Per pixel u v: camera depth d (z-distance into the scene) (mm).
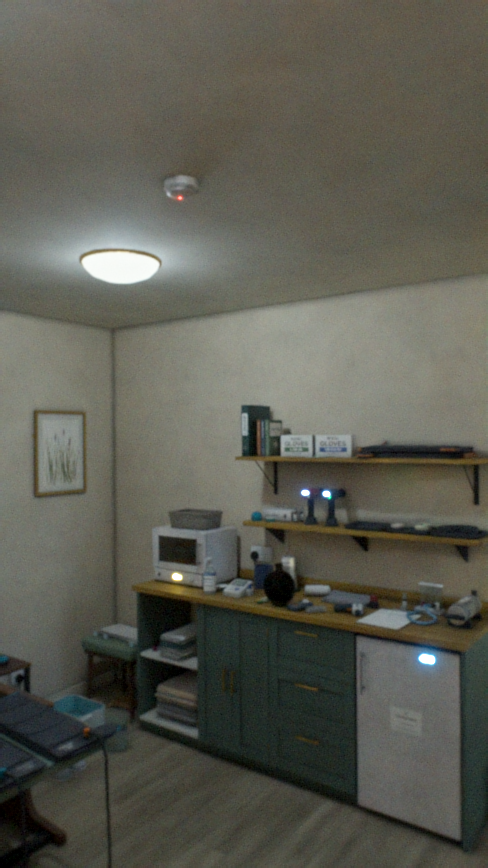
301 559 3843
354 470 3640
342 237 2623
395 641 2974
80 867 2700
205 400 4266
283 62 1392
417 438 3425
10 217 2350
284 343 3906
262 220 2408
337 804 3144
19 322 4125
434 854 2762
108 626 4434
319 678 3188
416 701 2896
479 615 3103
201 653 3626
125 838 2892
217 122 1655
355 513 3637
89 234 2554
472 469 3259
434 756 2850
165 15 1233
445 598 3326
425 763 2873
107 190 2102
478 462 3002
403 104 1573
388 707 2974
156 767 3512
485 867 2676
